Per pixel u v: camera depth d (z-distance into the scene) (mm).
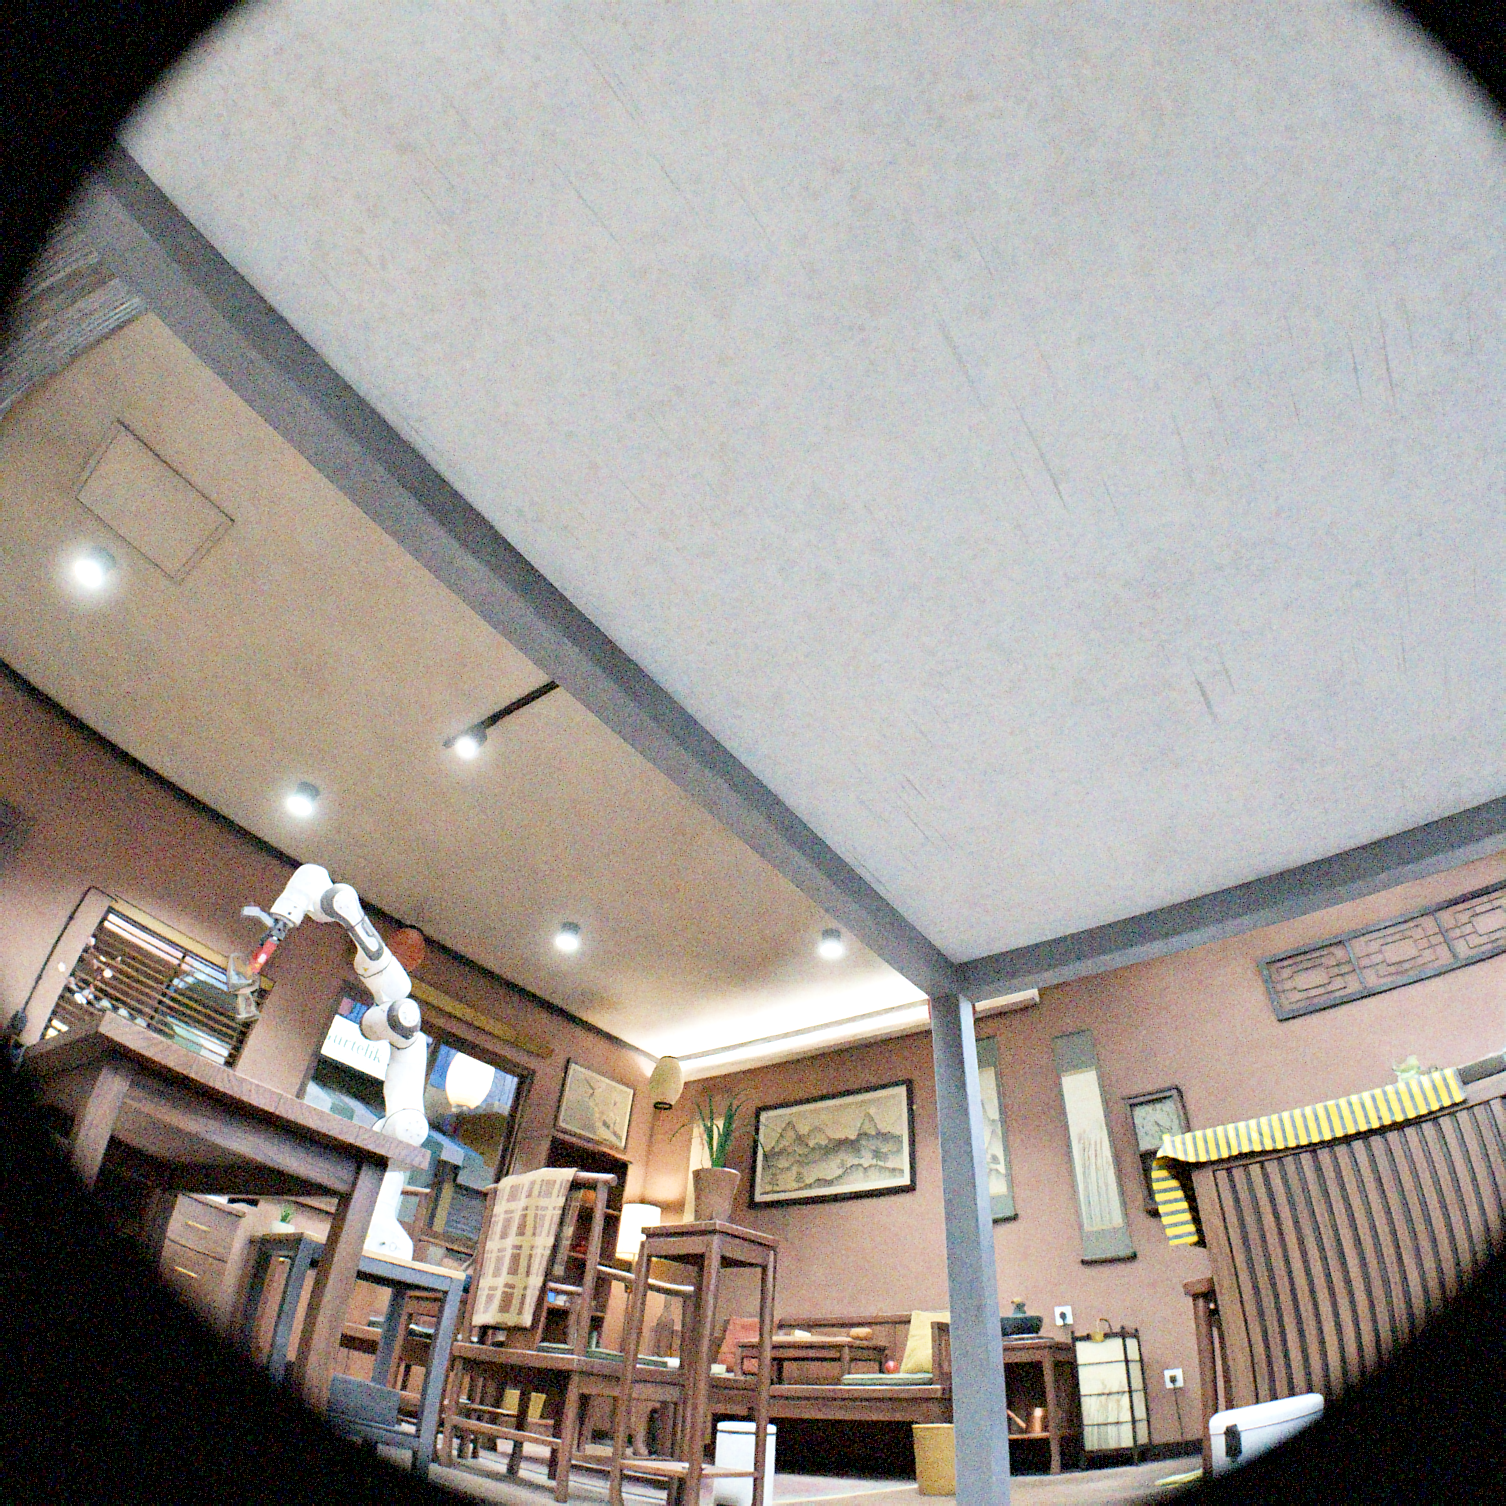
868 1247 4511
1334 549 442
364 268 349
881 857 673
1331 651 497
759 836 601
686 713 550
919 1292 4175
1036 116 302
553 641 468
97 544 2901
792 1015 5681
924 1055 5165
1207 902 697
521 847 4271
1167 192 319
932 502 432
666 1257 2156
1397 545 438
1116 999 4681
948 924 748
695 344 375
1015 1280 3952
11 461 2609
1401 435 390
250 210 327
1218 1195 1511
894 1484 2820
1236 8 266
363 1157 1486
